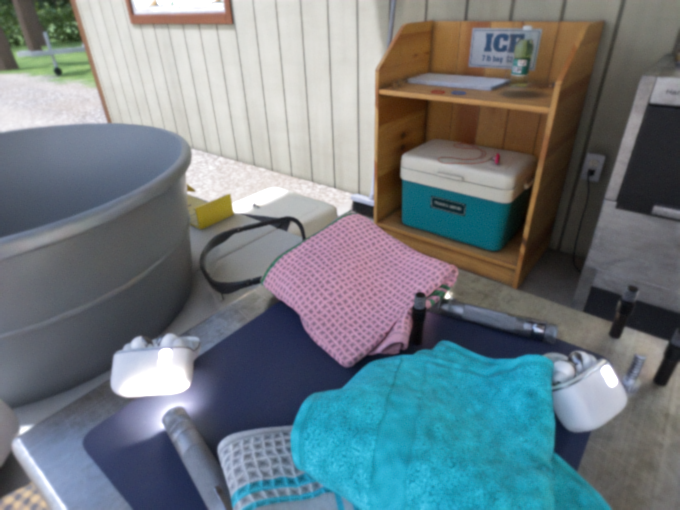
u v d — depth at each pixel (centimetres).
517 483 22.1
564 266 198.2
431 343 39.1
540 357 30.3
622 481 27.8
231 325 42.7
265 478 25.1
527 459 24.4
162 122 393.3
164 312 54.3
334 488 24.5
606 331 40.1
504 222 180.1
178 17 315.3
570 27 168.5
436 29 201.6
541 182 159.6
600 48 166.4
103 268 43.3
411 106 209.0
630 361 36.8
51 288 40.1
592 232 196.9
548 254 207.7
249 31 278.7
